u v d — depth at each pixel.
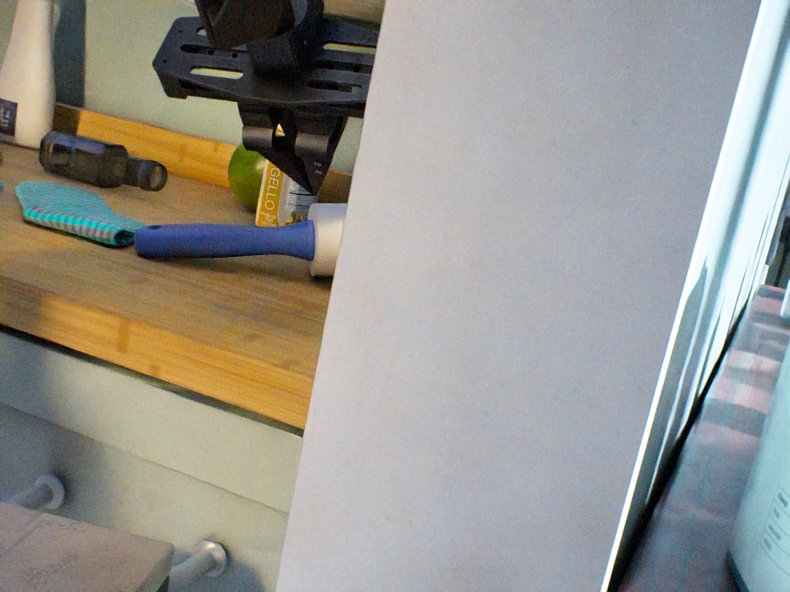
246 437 0.521
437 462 0.314
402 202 0.307
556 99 0.284
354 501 0.328
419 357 0.312
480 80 0.292
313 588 0.339
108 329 0.533
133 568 0.437
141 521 0.563
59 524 0.462
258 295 0.629
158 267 0.650
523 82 0.287
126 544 0.456
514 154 0.291
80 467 0.575
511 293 0.297
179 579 0.508
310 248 0.686
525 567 0.308
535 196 0.290
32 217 0.693
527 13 0.284
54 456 0.581
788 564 0.317
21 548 0.436
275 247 0.683
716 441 0.516
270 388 0.499
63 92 1.142
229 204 0.953
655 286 0.281
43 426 0.581
